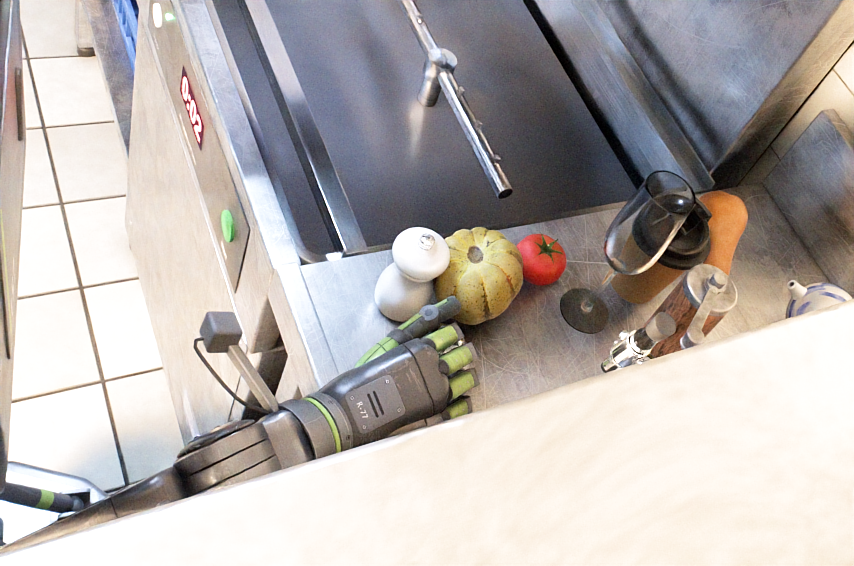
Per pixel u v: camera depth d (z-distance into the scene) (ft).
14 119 1.741
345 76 4.301
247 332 3.441
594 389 0.474
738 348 0.527
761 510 0.465
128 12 5.964
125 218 5.681
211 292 3.996
